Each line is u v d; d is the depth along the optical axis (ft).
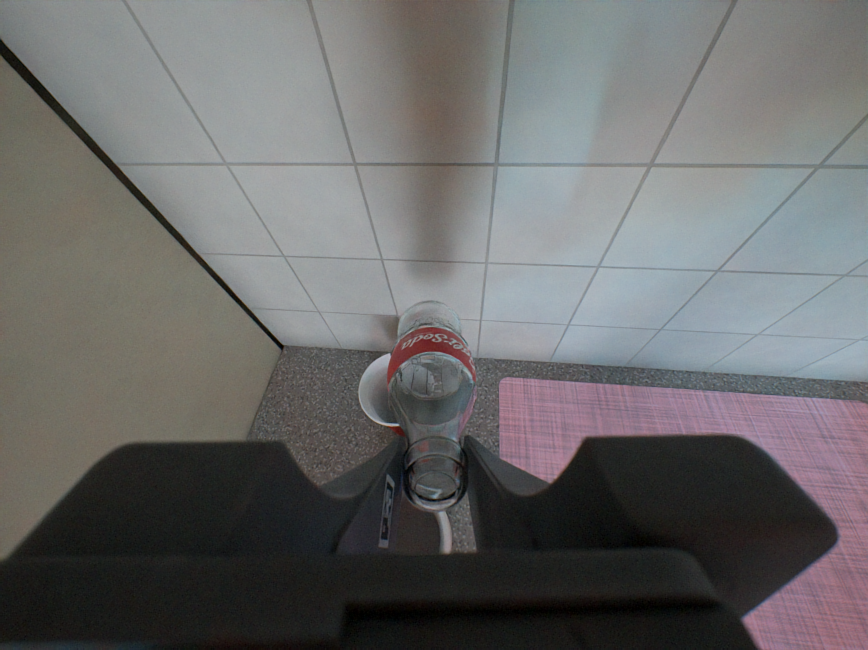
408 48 0.579
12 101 0.652
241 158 0.795
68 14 0.586
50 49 0.636
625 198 0.781
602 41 0.544
